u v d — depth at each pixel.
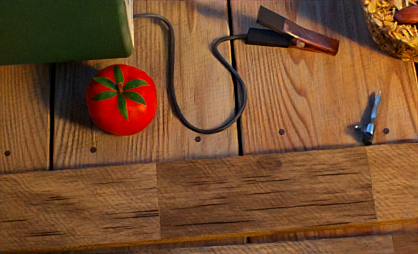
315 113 0.771
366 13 0.754
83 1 0.704
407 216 0.718
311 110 0.773
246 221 0.719
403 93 0.778
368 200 0.725
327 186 0.731
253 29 0.801
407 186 0.730
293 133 0.764
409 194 0.727
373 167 0.737
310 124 0.767
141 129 0.747
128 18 0.742
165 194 0.730
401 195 0.726
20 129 0.769
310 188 0.730
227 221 0.719
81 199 0.729
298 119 0.769
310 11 0.816
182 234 0.715
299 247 0.709
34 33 0.740
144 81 0.740
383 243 0.709
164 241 0.719
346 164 0.739
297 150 0.757
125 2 0.722
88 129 0.768
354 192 0.728
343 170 0.737
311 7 0.818
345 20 0.811
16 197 0.731
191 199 0.728
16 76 0.791
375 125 0.766
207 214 0.722
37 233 0.717
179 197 0.729
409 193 0.727
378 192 0.728
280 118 0.770
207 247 0.710
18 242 0.714
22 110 0.777
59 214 0.724
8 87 0.787
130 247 0.722
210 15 0.815
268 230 0.716
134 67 0.752
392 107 0.773
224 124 0.768
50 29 0.736
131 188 0.733
